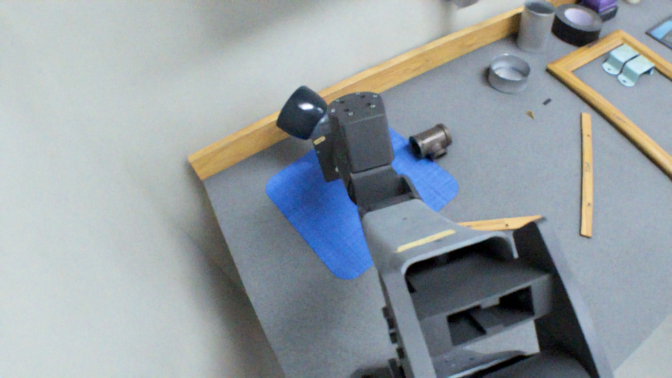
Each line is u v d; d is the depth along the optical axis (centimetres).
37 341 22.9
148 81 57.1
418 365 13.7
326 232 63.6
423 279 19.3
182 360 47.8
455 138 71.2
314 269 60.3
